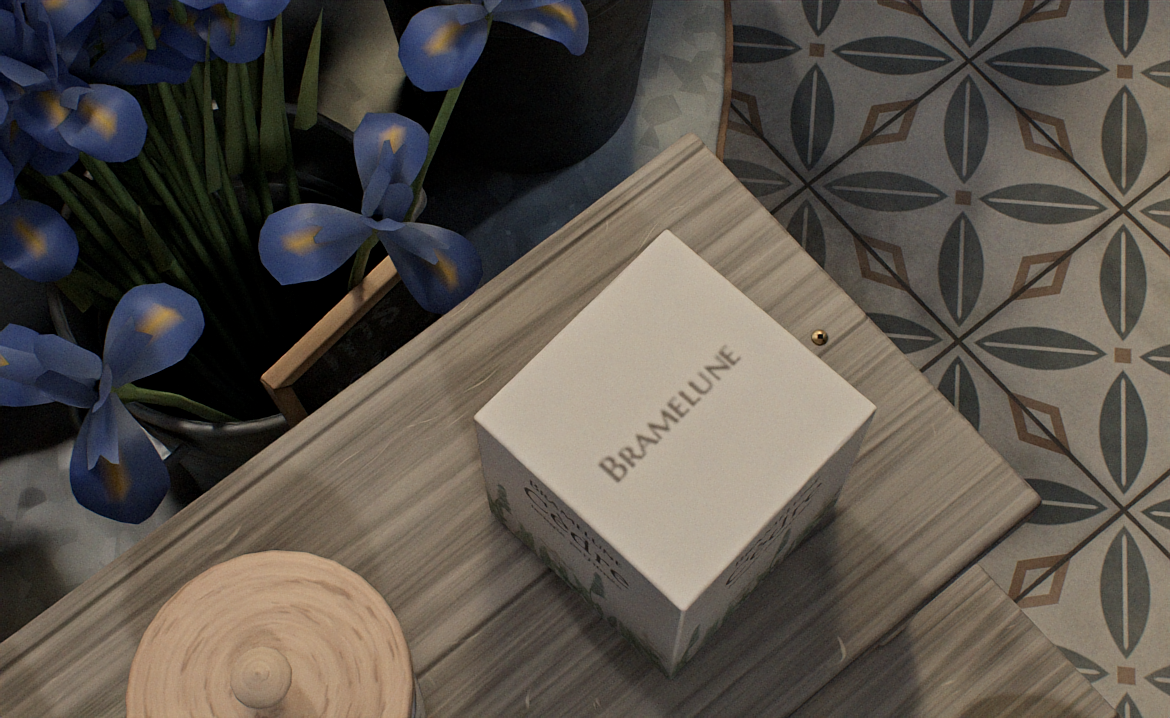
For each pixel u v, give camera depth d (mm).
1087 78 1777
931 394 642
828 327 651
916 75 1781
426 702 606
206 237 1208
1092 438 1652
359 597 528
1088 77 1778
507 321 653
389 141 795
